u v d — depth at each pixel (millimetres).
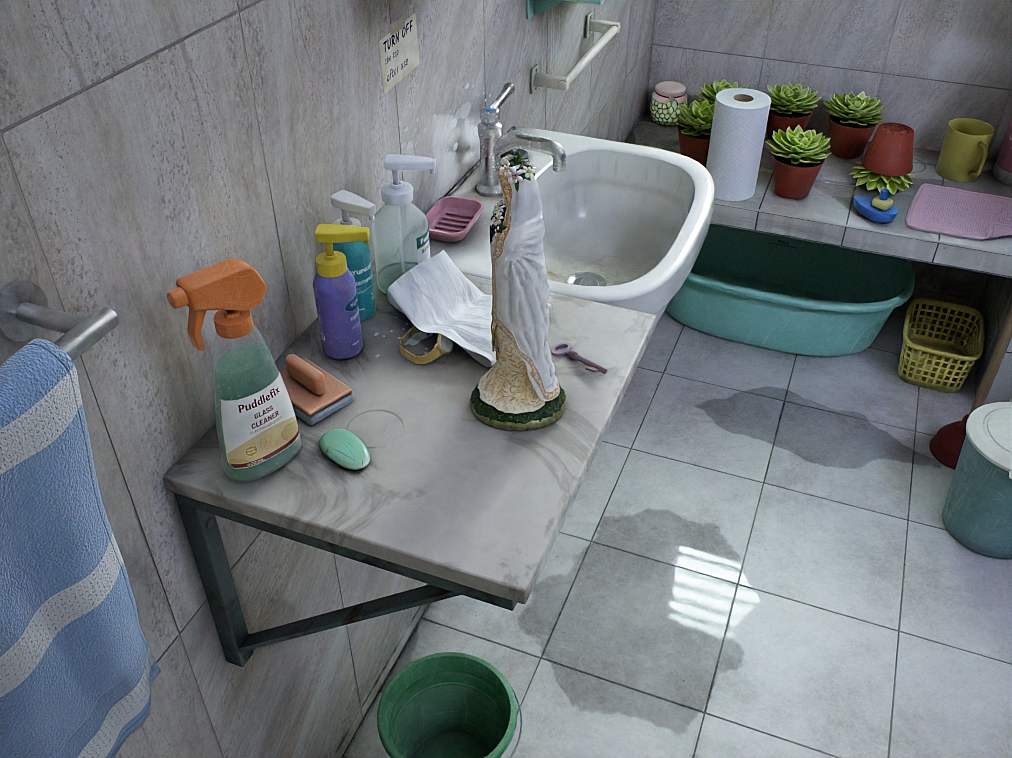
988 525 1907
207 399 1007
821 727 1656
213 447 994
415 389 1070
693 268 2806
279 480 955
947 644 1792
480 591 883
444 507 925
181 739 1115
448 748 1622
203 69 880
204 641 1113
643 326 1166
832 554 1967
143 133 826
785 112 2393
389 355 1120
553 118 1909
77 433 702
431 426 1020
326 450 975
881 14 2326
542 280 922
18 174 711
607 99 2276
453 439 1003
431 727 1625
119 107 792
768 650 1781
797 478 2144
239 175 969
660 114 2554
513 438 1004
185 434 984
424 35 1288
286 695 1357
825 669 1749
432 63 1331
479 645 1792
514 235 884
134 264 853
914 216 2170
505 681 1512
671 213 1607
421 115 1336
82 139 762
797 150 2162
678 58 2578
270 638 1101
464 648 1787
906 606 1861
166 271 897
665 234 1617
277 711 1341
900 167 2217
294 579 1296
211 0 869
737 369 2462
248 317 863
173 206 885
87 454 721
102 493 883
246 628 1148
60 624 731
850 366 2472
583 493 2108
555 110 1909
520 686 1722
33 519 678
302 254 1121
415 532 899
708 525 2032
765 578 1917
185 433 984
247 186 987
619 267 1574
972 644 1791
